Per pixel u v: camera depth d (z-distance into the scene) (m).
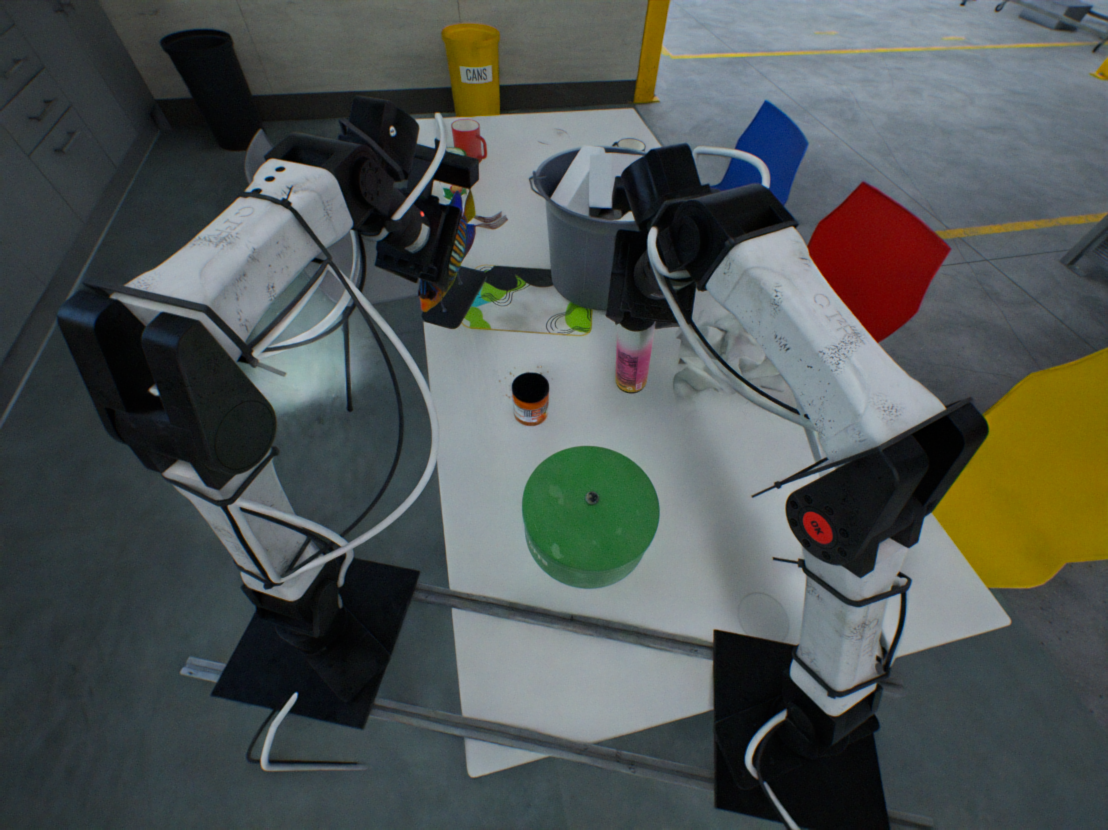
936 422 0.319
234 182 2.643
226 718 1.197
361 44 2.885
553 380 0.934
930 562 0.748
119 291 0.306
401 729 1.200
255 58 2.825
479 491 0.785
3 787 1.101
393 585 0.665
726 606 0.694
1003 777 1.197
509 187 1.347
